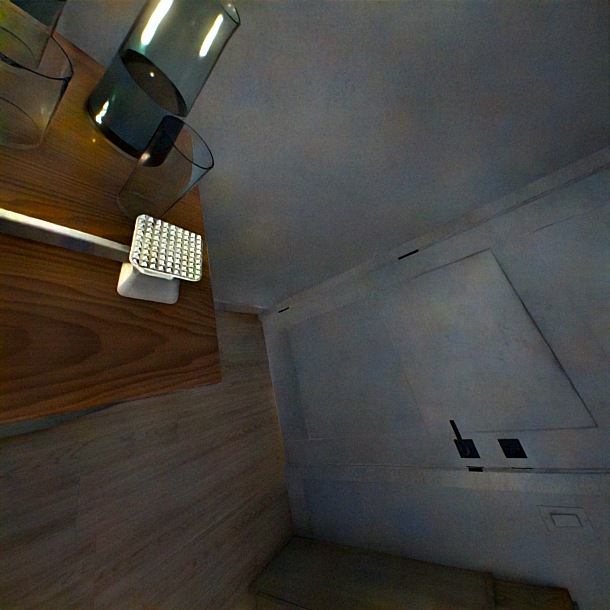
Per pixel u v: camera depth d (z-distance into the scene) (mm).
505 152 779
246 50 413
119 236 299
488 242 1028
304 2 379
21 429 526
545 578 820
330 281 1432
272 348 1654
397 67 486
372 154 660
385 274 1258
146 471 945
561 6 454
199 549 991
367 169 705
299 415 1450
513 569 867
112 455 887
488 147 741
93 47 376
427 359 1102
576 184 908
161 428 1030
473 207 1045
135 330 272
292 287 1445
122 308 271
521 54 520
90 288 255
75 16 344
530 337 924
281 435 1508
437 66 502
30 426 506
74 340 230
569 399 850
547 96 628
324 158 636
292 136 562
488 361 982
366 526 1156
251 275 1173
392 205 895
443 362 1066
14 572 654
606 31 508
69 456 809
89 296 252
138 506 894
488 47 493
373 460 1173
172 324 307
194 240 279
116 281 276
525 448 887
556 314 888
